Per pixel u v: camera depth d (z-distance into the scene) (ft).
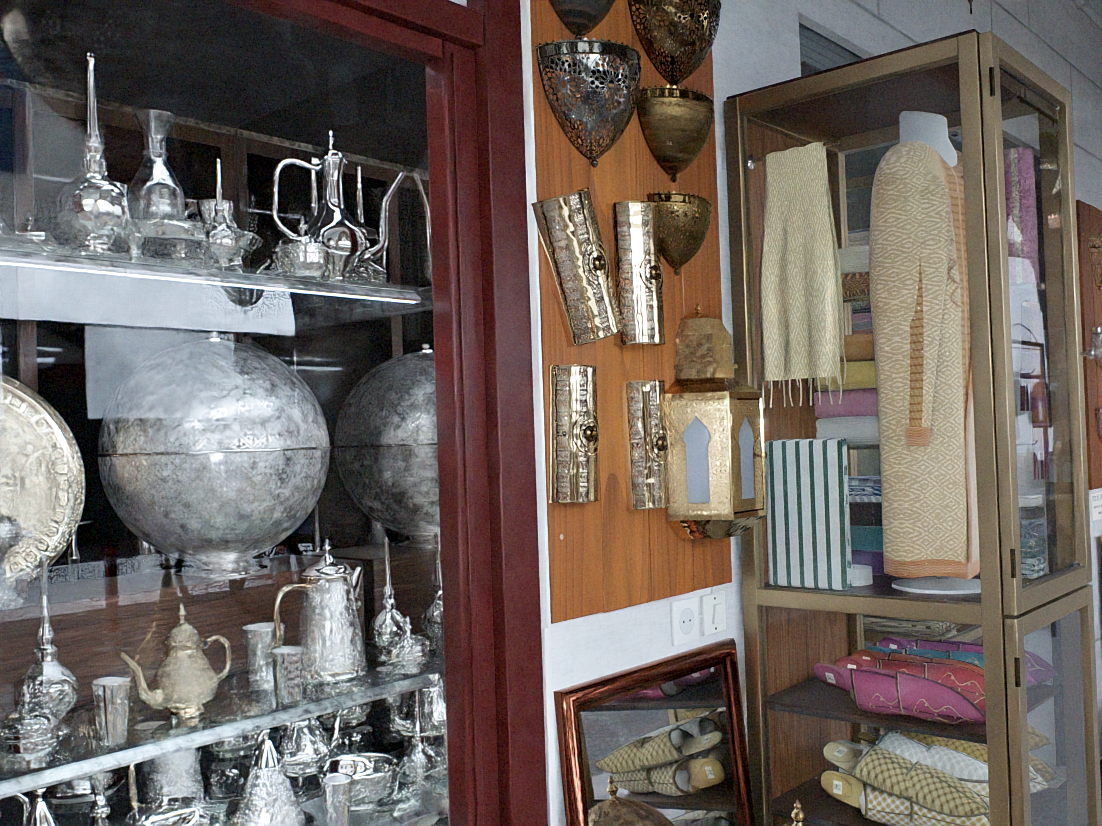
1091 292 13.735
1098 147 14.578
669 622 6.562
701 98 6.458
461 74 5.449
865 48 9.030
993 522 5.983
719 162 7.205
